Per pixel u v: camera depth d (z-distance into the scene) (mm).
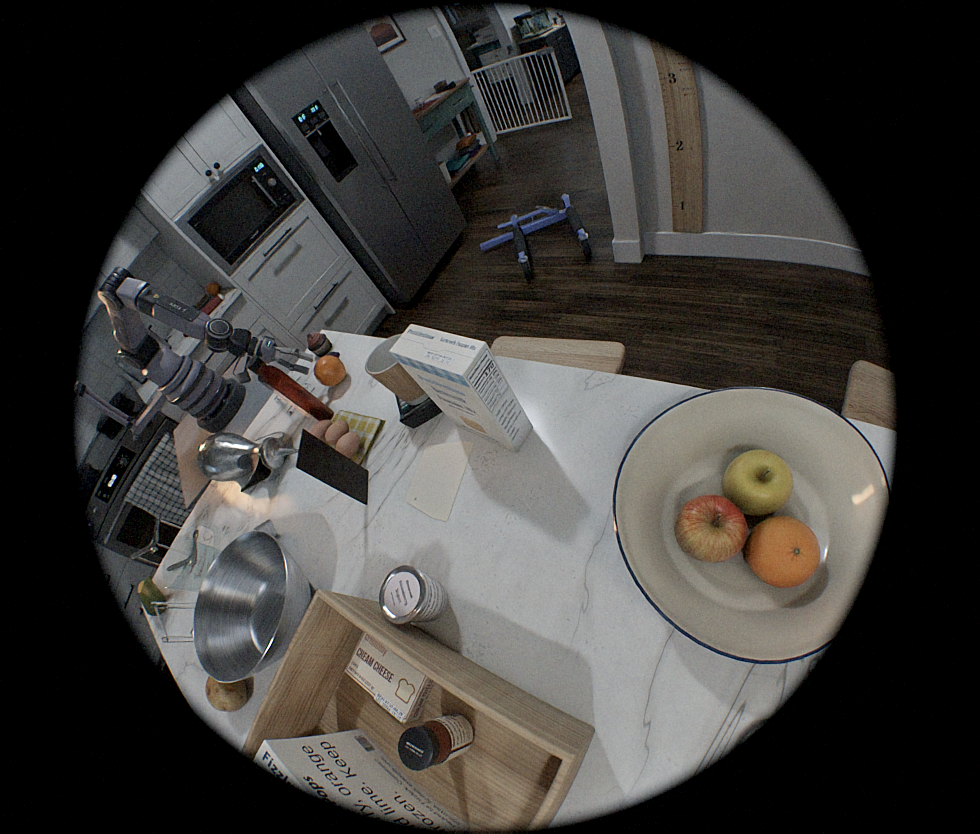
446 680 337
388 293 2599
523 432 585
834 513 349
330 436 726
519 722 298
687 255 1884
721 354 1510
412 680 429
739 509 365
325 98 1713
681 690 350
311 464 562
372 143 2024
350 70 1759
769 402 400
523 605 467
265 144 1720
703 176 1507
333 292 2308
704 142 1377
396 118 2100
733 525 353
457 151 3619
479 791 357
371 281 2514
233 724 520
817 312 1411
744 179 1417
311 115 1687
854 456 334
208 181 1555
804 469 387
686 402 431
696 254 1853
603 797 316
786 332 1431
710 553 356
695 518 370
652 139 1482
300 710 437
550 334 1978
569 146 3175
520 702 358
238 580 609
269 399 1017
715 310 1636
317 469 571
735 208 1552
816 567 308
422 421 706
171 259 1937
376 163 2024
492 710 307
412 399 694
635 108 1398
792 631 296
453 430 674
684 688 350
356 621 406
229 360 1879
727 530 353
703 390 521
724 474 414
